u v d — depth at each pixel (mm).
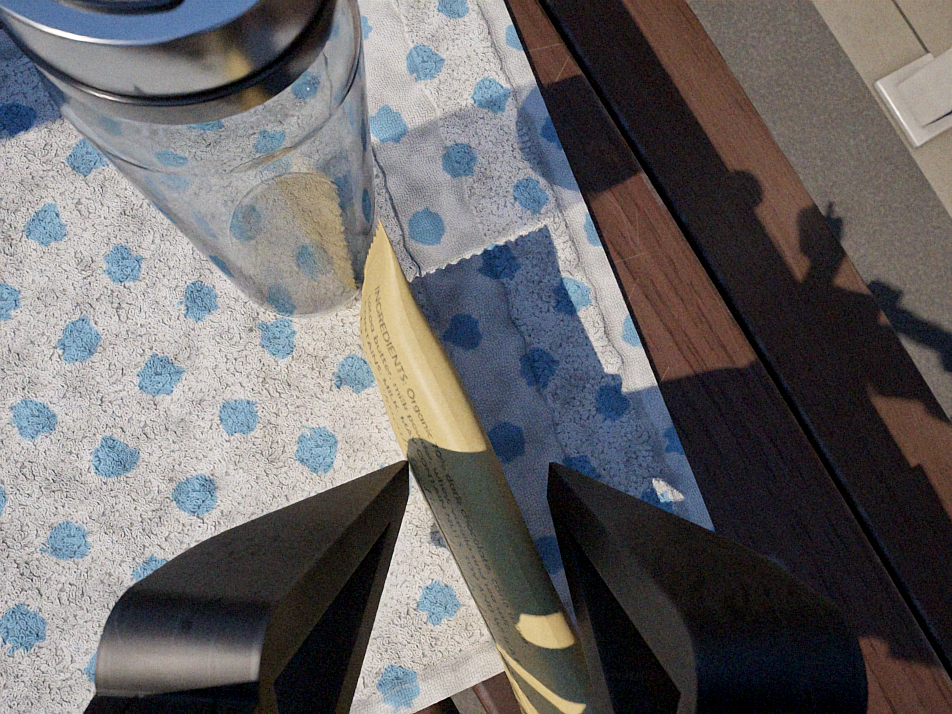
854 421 514
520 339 184
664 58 539
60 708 156
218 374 172
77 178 175
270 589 74
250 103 72
